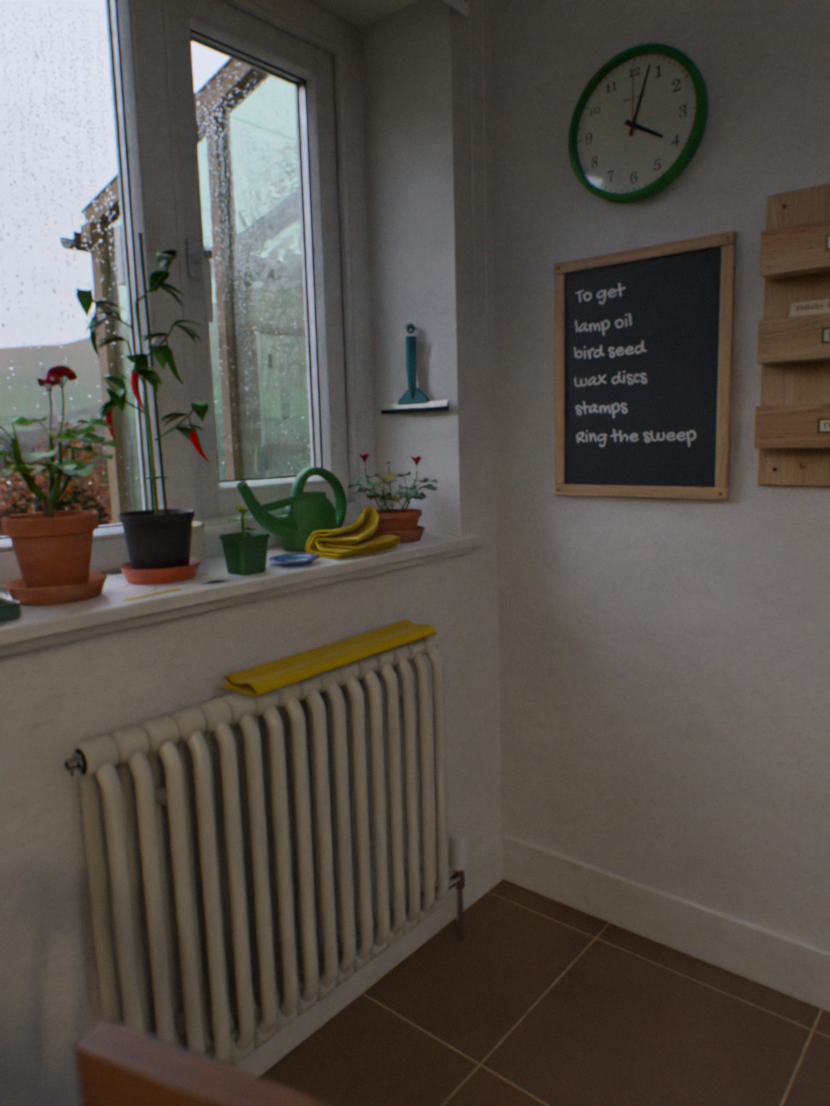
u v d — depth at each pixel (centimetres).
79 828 108.9
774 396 140.6
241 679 120.9
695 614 156.6
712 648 155.3
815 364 135.6
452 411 170.8
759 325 134.9
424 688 149.0
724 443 147.1
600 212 158.7
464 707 179.9
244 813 131.7
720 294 144.1
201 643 122.6
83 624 103.6
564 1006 151.7
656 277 152.1
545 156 164.9
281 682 120.6
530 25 163.2
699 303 147.4
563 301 165.0
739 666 152.2
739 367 145.1
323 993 135.7
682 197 147.8
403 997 155.4
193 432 127.3
